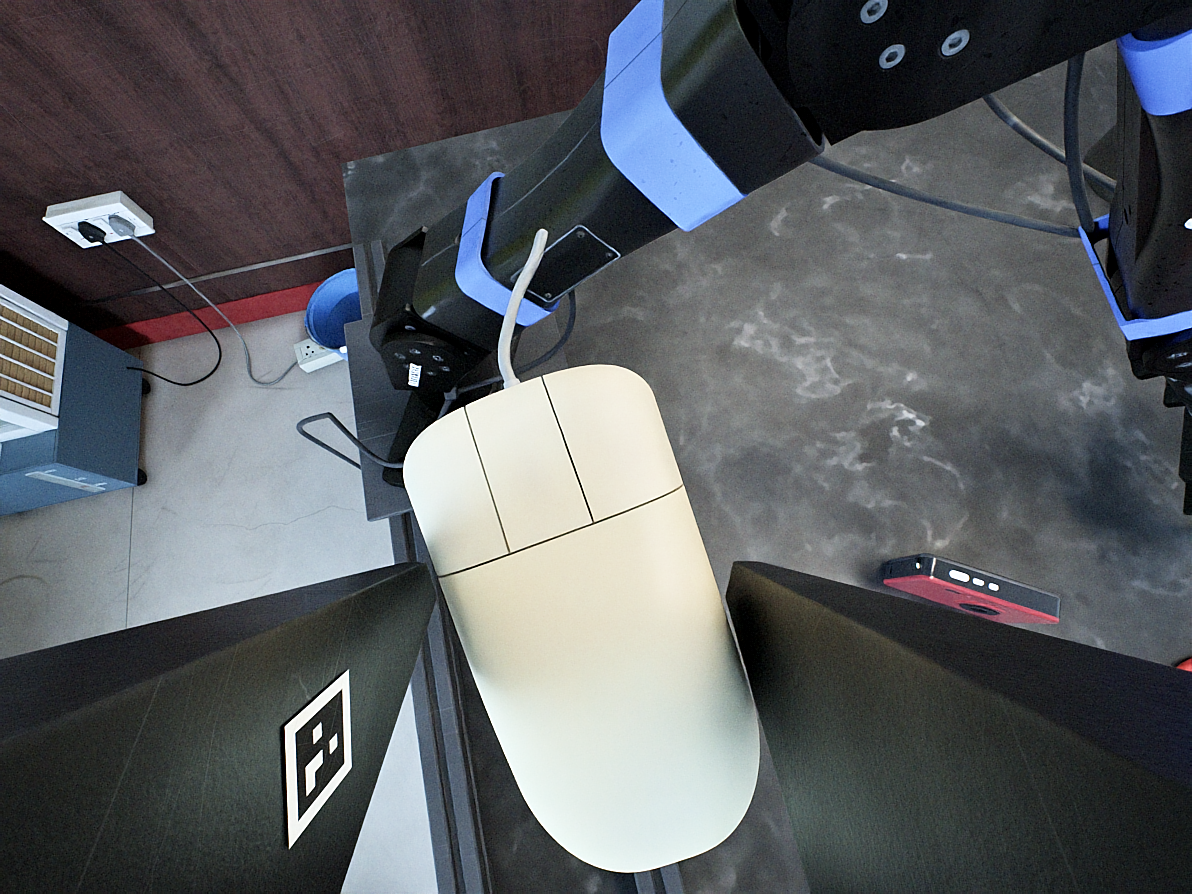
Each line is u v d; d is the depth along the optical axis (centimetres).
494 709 8.3
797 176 51.1
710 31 12.8
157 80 92.7
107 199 109.5
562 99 112.7
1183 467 33.0
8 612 134.0
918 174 50.4
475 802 35.2
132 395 140.2
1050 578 38.7
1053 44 11.6
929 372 44.2
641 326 47.0
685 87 13.8
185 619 5.5
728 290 47.7
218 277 138.5
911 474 41.6
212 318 152.0
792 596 6.8
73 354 125.5
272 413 147.3
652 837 8.0
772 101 13.9
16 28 81.9
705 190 16.9
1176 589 38.0
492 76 104.9
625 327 47.1
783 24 12.3
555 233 19.6
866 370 44.5
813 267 47.9
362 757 7.1
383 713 7.8
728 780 7.9
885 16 11.3
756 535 40.8
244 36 89.4
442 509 8.8
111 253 124.3
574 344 46.8
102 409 130.0
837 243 48.6
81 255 123.0
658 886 32.2
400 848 113.4
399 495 39.6
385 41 94.8
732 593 9.8
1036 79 53.2
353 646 6.8
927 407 43.2
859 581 39.4
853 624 5.2
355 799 6.9
